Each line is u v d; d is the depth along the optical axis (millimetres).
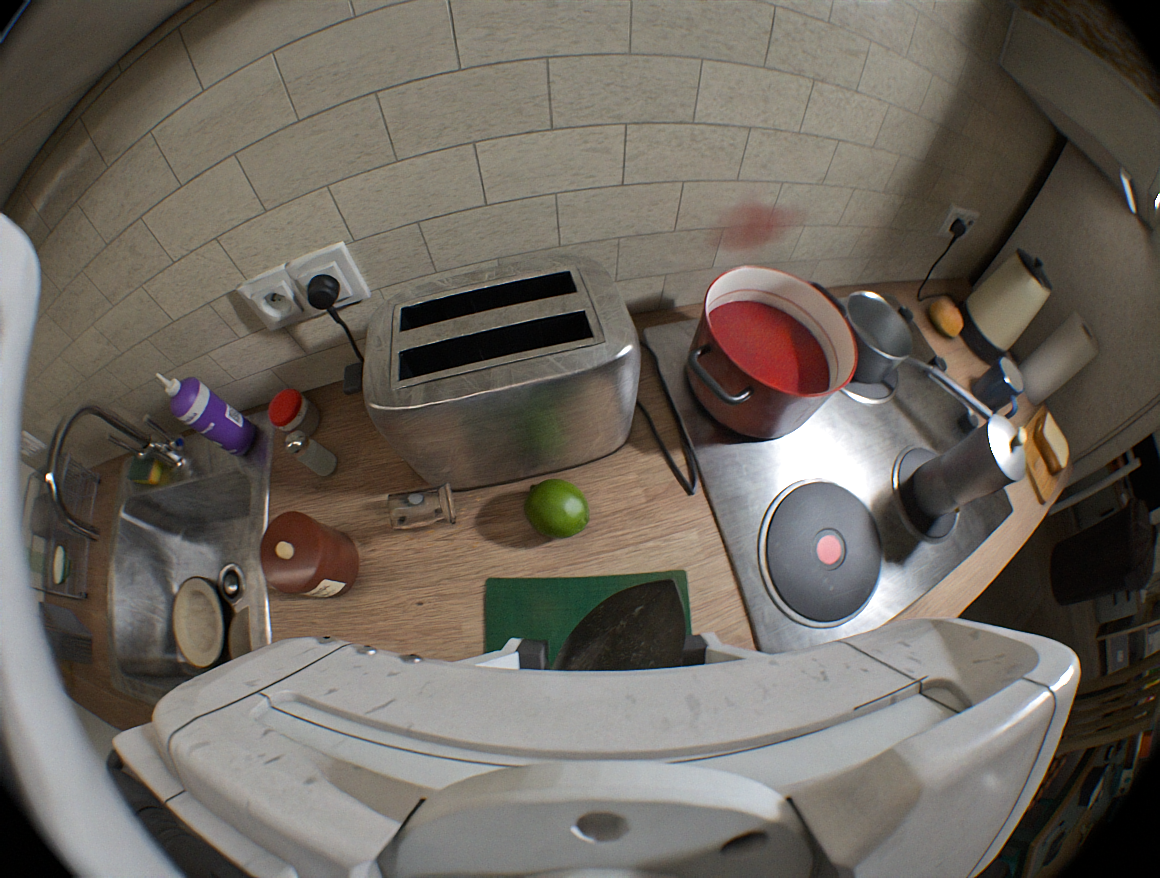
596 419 365
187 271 287
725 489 436
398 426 304
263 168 243
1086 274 277
